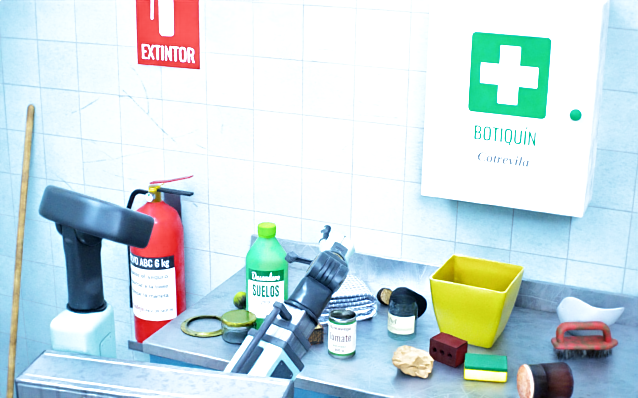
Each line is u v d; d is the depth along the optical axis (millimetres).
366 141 2584
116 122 2889
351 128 2590
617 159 2330
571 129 2191
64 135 2982
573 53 2140
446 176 2346
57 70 2923
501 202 2309
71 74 2906
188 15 2684
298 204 2721
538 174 2253
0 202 3171
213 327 2391
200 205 2854
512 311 2505
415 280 2627
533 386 2003
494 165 2290
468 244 2551
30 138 2993
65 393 1459
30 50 2943
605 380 2148
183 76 2751
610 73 2278
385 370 2190
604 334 2251
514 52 2193
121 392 1441
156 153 2863
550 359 2246
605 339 2253
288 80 2623
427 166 2359
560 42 2144
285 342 1828
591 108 2159
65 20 2858
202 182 2828
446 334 2255
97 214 1508
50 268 3164
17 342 3327
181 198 2874
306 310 1883
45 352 1559
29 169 3079
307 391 2170
